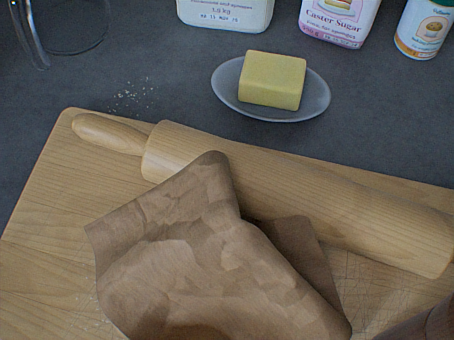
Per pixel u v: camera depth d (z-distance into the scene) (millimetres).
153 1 593
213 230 335
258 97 488
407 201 390
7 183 465
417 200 445
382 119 512
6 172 471
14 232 420
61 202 436
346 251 420
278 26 576
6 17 578
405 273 410
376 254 385
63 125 478
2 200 455
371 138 500
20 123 500
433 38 524
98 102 515
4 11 584
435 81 541
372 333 384
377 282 406
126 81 530
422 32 520
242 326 378
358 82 537
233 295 362
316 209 383
